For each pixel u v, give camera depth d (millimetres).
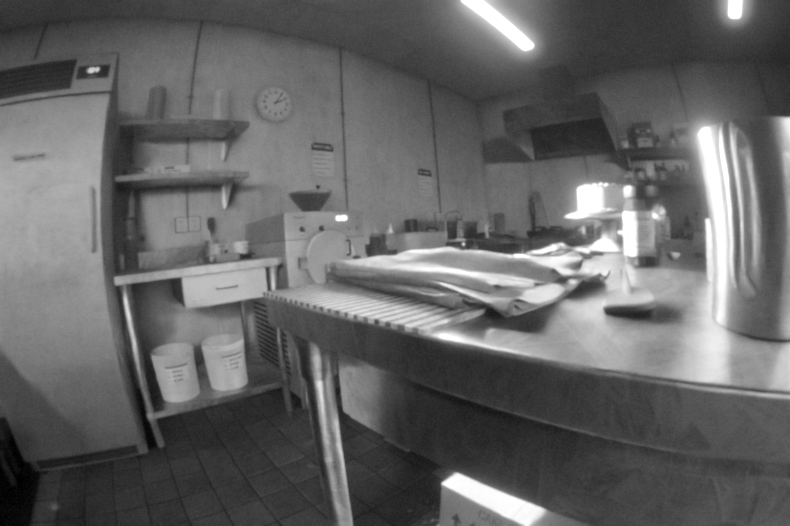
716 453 82
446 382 219
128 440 1151
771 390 63
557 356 163
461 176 3809
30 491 693
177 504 981
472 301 290
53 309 947
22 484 704
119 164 1640
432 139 3463
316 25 2207
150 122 1533
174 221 1931
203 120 1748
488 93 3735
